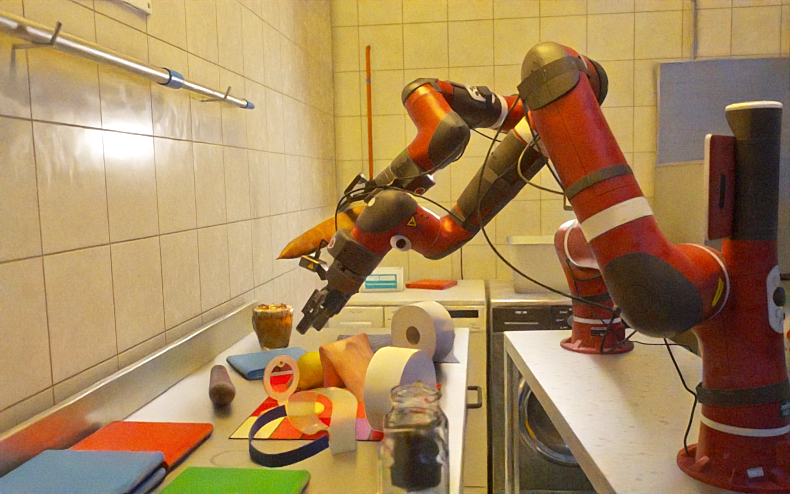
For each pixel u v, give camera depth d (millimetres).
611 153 1104
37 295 1063
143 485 927
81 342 1179
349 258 1410
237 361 1556
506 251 3286
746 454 1153
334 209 3271
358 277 1427
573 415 1517
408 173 1552
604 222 1087
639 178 3187
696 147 3103
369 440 1113
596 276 1879
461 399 1314
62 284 1127
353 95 3284
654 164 3174
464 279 3321
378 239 1395
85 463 946
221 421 1224
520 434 2687
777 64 3032
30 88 1053
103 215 1253
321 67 3034
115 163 1297
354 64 3268
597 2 3126
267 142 2239
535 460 2728
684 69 3074
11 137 1008
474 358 2731
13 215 1011
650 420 1475
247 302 1966
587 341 2071
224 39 1868
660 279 1055
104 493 851
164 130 1502
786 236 2432
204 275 1711
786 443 1144
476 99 1702
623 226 1074
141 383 1313
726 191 1129
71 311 1151
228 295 1874
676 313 1056
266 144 2228
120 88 1319
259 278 2140
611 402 1598
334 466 1017
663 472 1215
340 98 3292
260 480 927
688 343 2633
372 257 1411
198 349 1581
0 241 982
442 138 1514
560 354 2043
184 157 1603
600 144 1105
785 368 1166
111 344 1275
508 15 3172
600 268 1117
